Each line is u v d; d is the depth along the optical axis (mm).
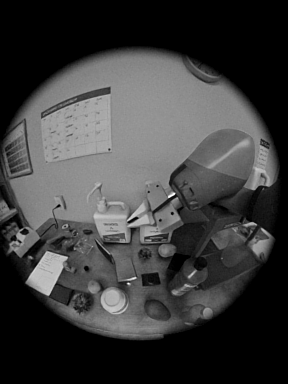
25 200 663
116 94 350
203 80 269
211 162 120
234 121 346
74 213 672
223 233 490
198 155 140
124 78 305
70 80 280
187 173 145
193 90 311
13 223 677
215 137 123
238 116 324
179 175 155
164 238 478
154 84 319
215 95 299
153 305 182
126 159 503
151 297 242
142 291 267
